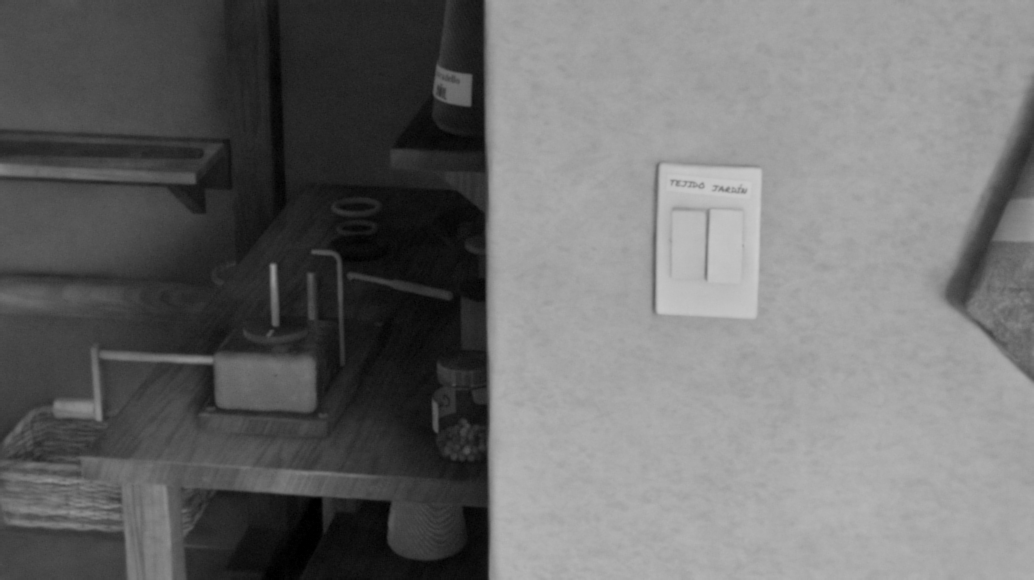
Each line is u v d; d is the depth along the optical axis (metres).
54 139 3.737
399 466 2.421
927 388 1.796
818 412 1.817
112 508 4.037
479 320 2.647
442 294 2.865
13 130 3.785
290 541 3.932
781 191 1.762
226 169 3.731
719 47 1.733
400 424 2.522
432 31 3.956
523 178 1.791
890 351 1.791
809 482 1.837
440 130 2.335
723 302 1.789
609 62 1.750
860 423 1.814
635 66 1.748
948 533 1.833
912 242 1.759
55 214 4.179
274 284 2.508
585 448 1.858
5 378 4.305
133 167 3.597
